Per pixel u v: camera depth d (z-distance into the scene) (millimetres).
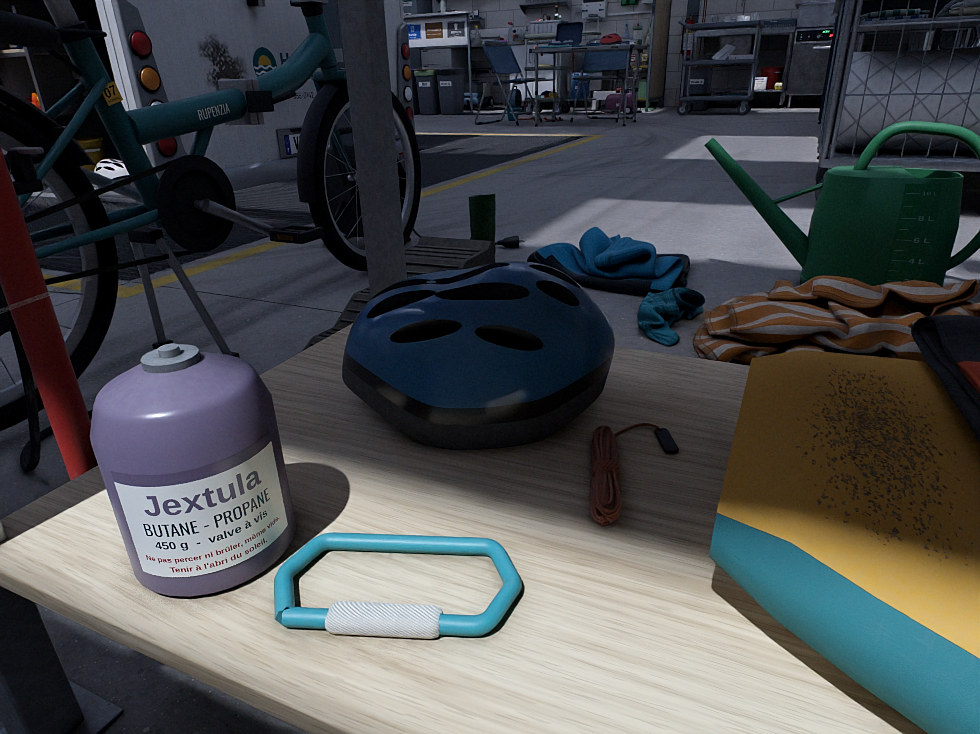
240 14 3305
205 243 1216
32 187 662
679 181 3084
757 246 1938
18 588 434
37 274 666
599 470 503
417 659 361
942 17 2032
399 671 354
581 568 423
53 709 522
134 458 363
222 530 394
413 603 399
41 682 509
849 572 317
